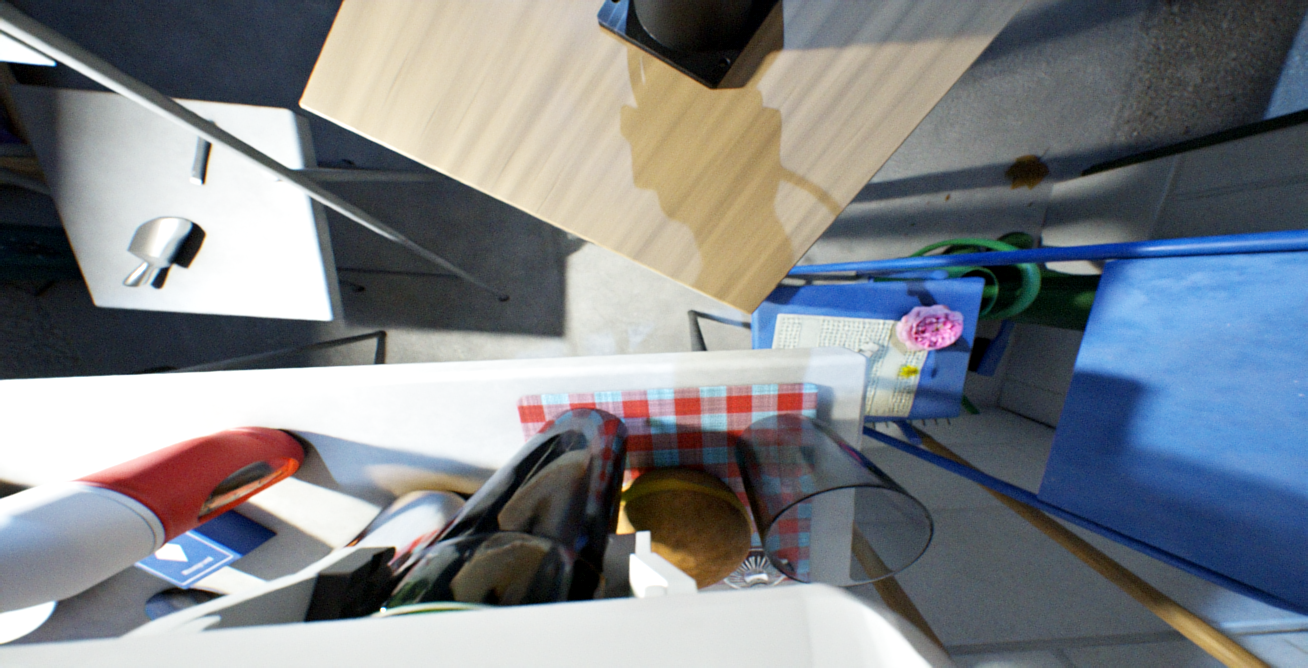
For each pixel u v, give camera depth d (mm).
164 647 54
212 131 302
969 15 172
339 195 822
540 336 948
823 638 56
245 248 440
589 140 182
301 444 211
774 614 61
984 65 789
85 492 136
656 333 957
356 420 207
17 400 196
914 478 713
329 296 467
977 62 787
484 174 185
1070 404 345
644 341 963
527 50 169
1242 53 801
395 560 167
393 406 205
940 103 809
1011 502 451
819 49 174
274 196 423
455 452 216
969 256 397
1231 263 252
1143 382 300
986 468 739
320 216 442
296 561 238
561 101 176
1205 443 278
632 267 899
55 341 885
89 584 131
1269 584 266
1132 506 322
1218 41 792
